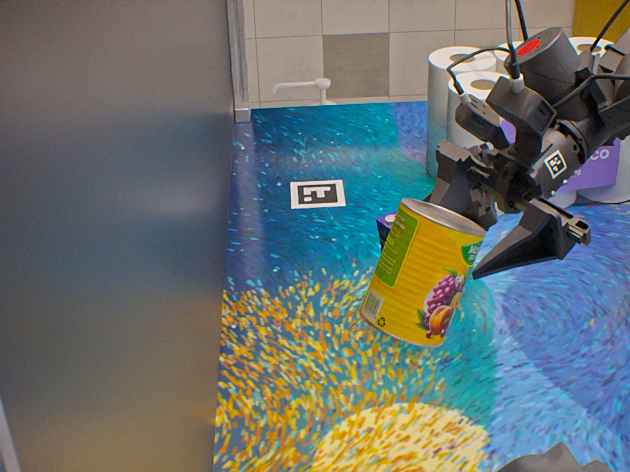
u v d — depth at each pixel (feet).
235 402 3.967
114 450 1.792
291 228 5.082
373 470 3.619
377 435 3.776
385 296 2.694
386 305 2.691
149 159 2.437
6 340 1.165
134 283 2.124
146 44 2.465
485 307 4.447
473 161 2.935
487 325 4.334
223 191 4.939
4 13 1.212
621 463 3.581
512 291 4.543
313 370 4.120
